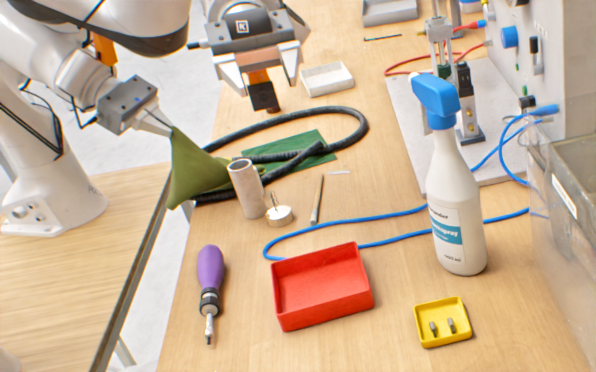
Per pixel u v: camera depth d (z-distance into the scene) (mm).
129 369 1822
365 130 1244
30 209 1400
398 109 1286
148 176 1567
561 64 946
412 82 764
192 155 1081
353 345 784
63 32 1027
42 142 1312
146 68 4831
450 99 725
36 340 1120
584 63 943
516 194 999
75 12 823
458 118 1214
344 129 1278
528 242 897
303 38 872
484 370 721
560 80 967
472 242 823
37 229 1414
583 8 897
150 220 1397
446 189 786
